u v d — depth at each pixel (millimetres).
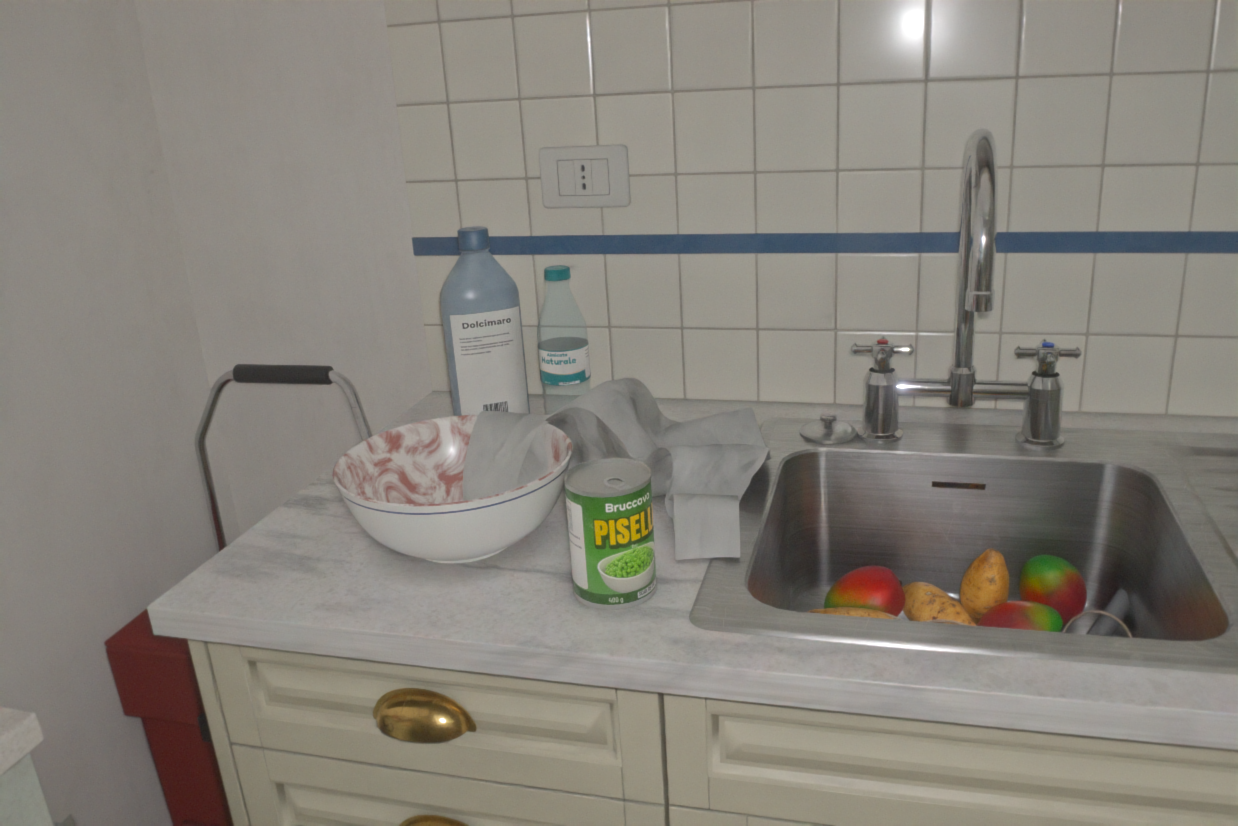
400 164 1363
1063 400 1238
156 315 1452
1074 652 756
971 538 1153
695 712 840
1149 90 1097
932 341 1254
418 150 1340
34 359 1244
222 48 1370
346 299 1456
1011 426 1196
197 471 1552
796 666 768
